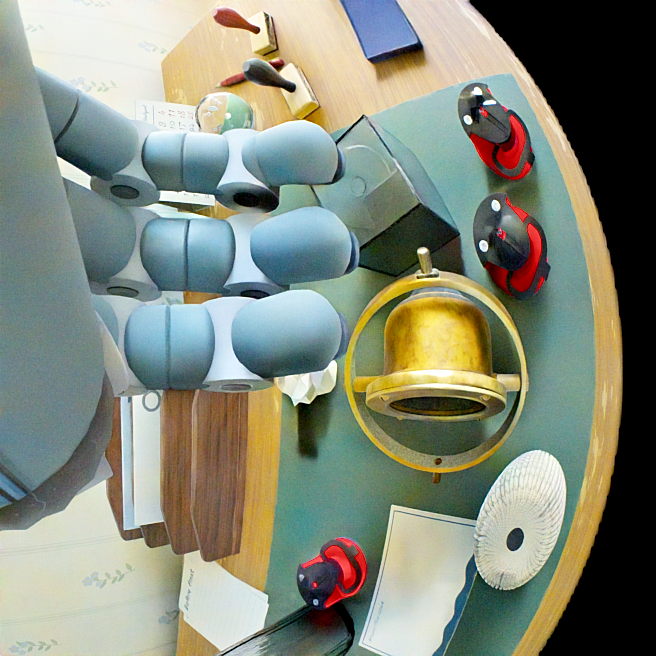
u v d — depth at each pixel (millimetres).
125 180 133
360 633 261
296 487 376
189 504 475
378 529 270
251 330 109
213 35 412
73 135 113
